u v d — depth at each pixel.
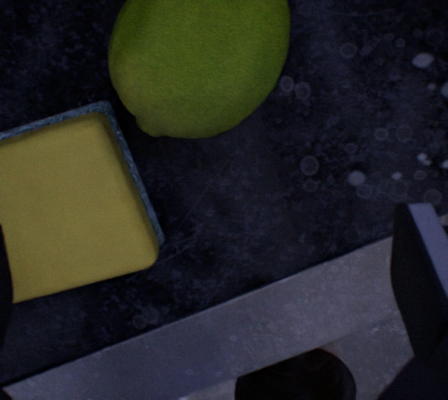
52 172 0.311
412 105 0.322
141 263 0.327
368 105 0.322
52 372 0.381
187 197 0.343
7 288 0.181
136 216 0.321
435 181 0.335
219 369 0.376
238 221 0.346
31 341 0.377
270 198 0.341
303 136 0.329
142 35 0.263
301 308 0.360
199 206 0.344
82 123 0.306
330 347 0.488
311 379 0.545
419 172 0.334
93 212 0.318
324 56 0.315
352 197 0.340
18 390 0.386
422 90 0.319
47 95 0.326
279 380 0.548
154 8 0.261
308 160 0.333
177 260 0.356
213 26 0.257
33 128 0.324
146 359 0.375
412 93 0.320
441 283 0.151
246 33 0.260
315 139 0.329
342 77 0.318
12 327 0.374
